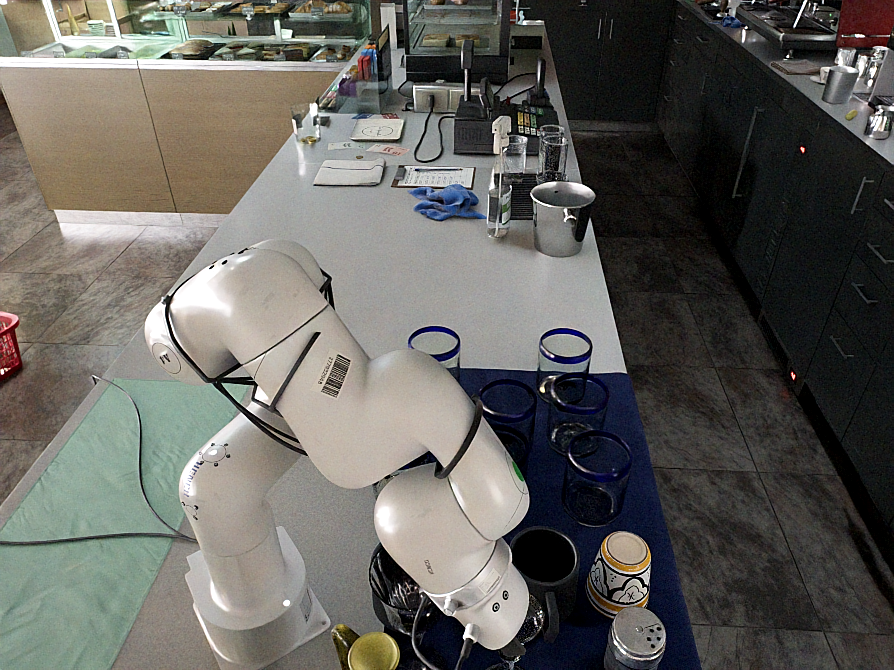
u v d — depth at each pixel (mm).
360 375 492
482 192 1878
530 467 1026
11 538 919
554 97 2631
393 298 1423
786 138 2855
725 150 3608
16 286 3390
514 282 1477
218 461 652
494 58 2699
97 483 1000
